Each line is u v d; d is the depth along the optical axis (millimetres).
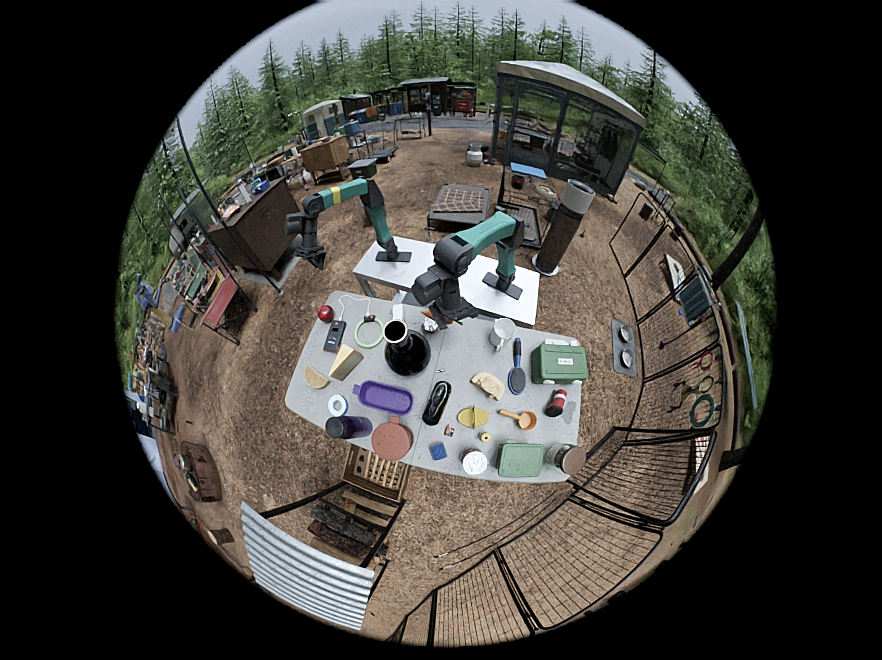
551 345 670
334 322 795
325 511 553
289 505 409
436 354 755
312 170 2872
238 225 1121
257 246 1445
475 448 548
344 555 399
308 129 4478
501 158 3280
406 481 975
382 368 725
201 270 1649
